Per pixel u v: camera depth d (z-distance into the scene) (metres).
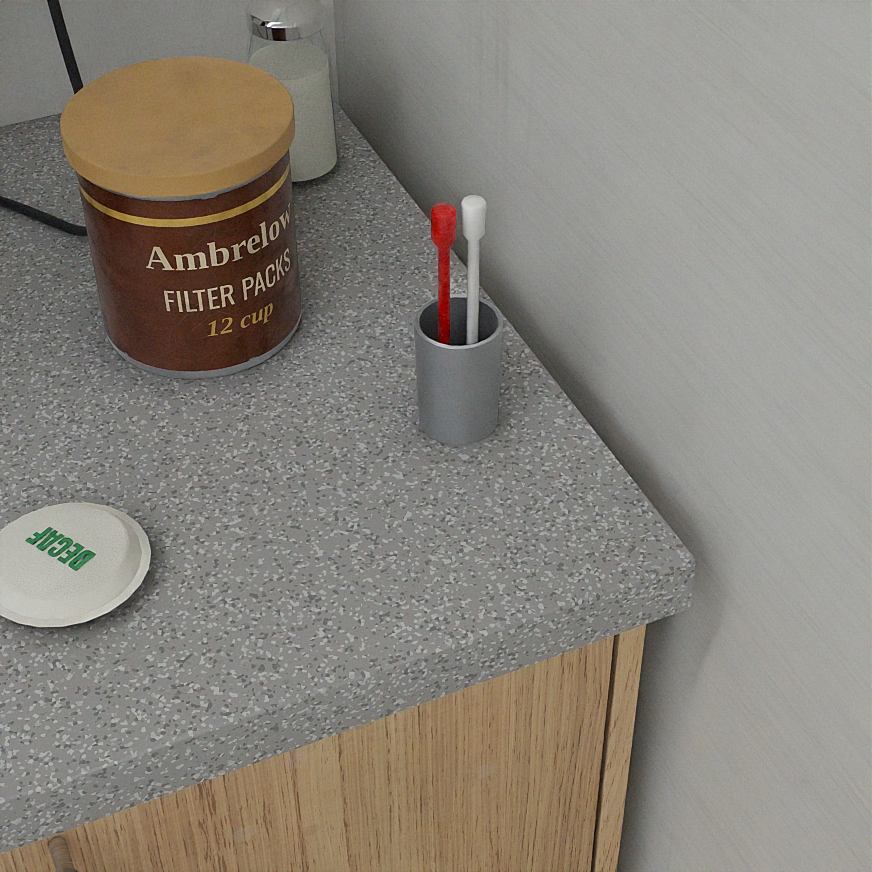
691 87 0.807
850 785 0.858
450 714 0.950
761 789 0.963
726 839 1.033
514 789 1.030
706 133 0.806
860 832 0.863
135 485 0.936
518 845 1.075
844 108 0.692
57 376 1.010
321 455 0.953
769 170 0.761
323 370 1.012
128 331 0.995
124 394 0.997
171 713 0.811
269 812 0.936
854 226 0.710
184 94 0.967
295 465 0.947
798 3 0.702
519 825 1.060
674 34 0.808
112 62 1.245
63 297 1.072
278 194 0.959
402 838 1.011
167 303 0.966
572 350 1.041
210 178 0.906
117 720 0.808
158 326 0.979
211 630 0.852
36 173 1.186
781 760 0.927
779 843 0.961
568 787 1.055
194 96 0.965
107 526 0.881
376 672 0.830
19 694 0.821
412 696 0.855
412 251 1.107
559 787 1.051
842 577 0.805
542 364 1.095
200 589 0.874
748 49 0.749
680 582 0.893
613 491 0.928
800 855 0.939
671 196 0.858
